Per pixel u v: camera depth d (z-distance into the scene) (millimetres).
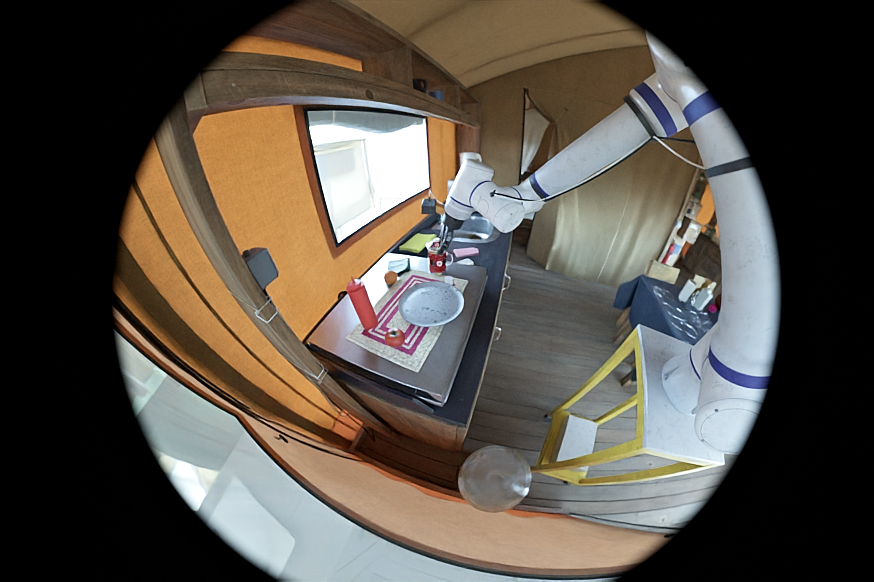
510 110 1475
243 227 404
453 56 776
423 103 628
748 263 90
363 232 971
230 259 220
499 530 357
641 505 554
